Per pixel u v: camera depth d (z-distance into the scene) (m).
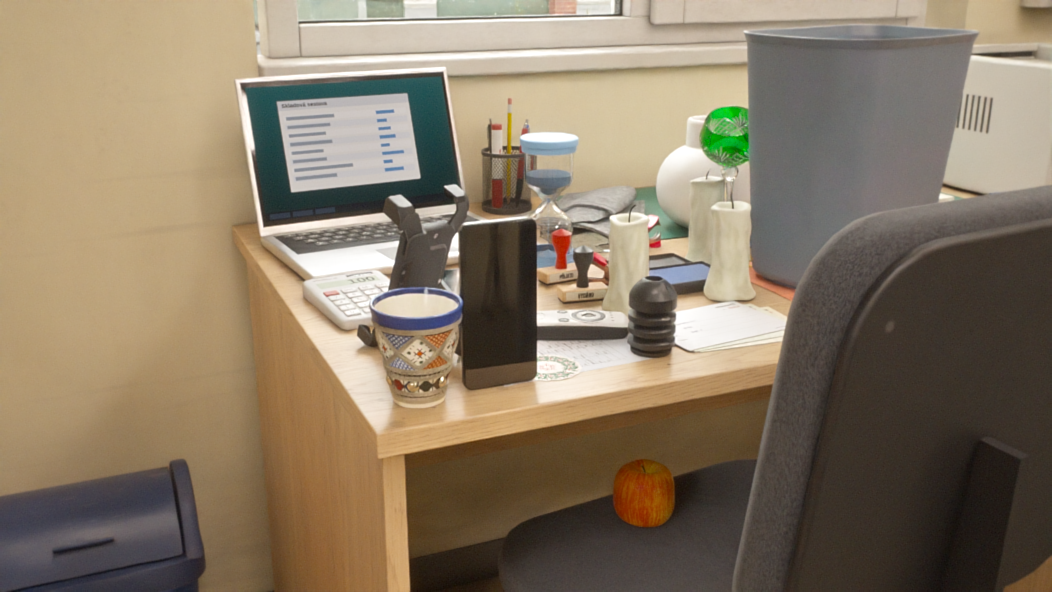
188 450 1.674
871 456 0.792
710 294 1.238
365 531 1.050
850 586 0.846
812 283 0.750
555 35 1.805
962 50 1.223
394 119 1.564
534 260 0.965
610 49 1.798
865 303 0.728
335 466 1.151
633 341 1.063
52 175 1.476
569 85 1.761
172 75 1.503
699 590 1.119
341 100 1.526
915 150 1.227
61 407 1.574
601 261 1.271
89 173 1.495
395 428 0.902
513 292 0.966
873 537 0.835
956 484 0.869
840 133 1.161
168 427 1.650
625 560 1.175
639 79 1.812
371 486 1.000
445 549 1.929
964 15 2.071
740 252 1.217
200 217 1.576
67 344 1.551
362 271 1.314
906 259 0.730
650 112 1.839
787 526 0.801
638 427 2.030
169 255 1.574
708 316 1.175
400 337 0.906
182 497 1.417
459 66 1.652
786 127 1.206
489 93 1.707
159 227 1.556
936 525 0.877
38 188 1.474
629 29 1.859
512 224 0.946
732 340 1.101
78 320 1.548
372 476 0.991
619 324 1.105
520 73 1.704
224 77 1.532
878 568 0.857
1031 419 0.890
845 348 0.735
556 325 1.101
